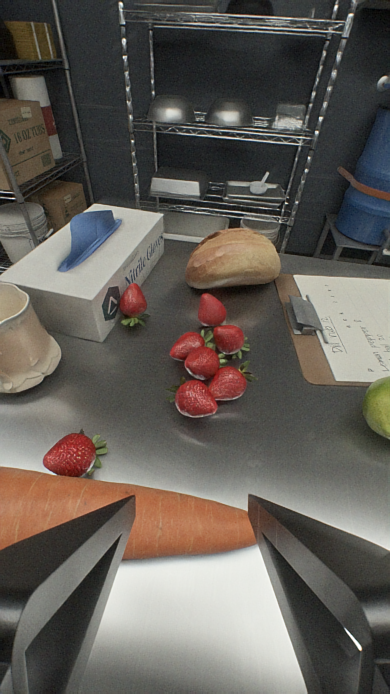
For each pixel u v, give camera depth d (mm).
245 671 179
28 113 1408
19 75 1557
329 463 272
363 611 53
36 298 339
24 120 1397
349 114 1534
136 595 202
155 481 255
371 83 1434
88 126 1792
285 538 88
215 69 1503
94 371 335
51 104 1741
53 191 1863
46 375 312
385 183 1398
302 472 266
